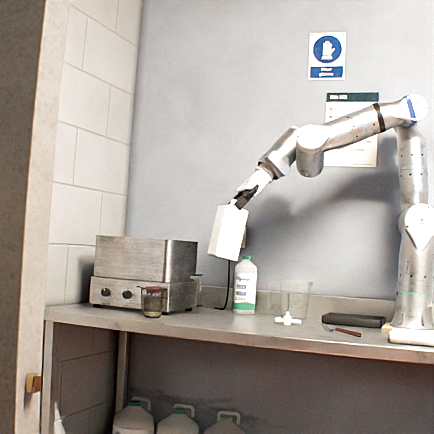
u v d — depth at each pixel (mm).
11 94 687
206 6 2810
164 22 2878
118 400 2782
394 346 1847
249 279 2535
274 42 2692
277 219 2648
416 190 2264
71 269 2500
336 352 1891
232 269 2703
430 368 2403
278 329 2120
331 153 2581
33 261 680
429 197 2442
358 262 2524
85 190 2569
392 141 2502
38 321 690
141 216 2862
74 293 2526
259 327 2146
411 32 2495
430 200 2440
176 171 2815
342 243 2550
